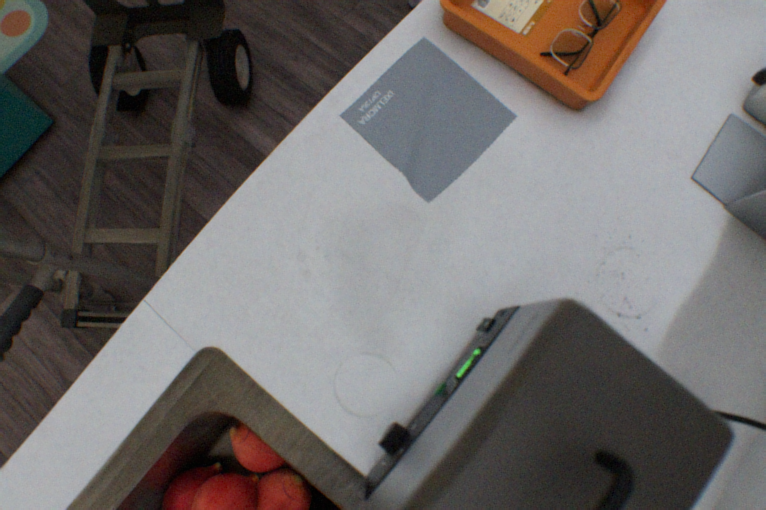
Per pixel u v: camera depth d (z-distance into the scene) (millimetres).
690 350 390
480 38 437
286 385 389
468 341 395
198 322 400
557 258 410
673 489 217
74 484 370
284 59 1469
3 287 1317
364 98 444
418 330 398
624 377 230
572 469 220
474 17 460
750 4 470
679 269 406
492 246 412
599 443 223
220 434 518
